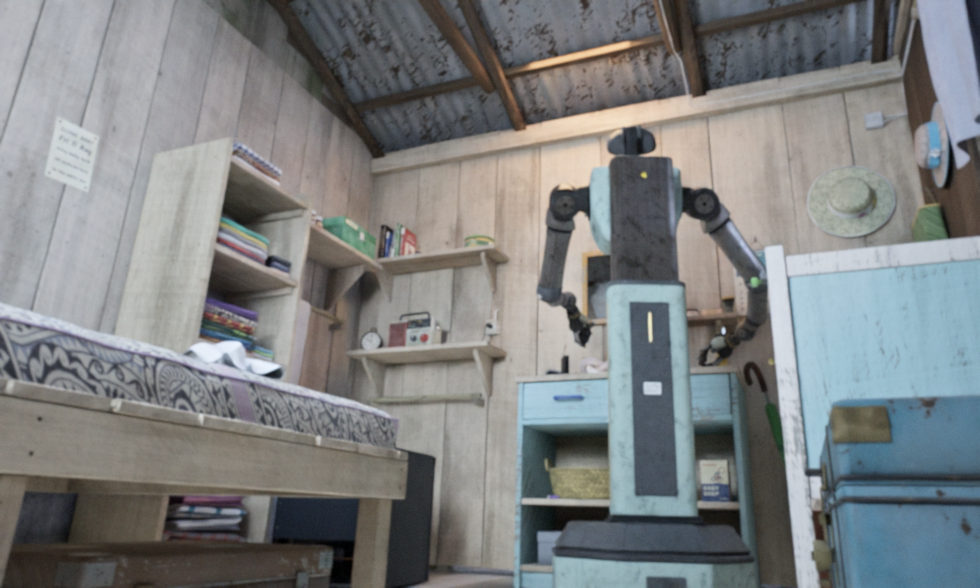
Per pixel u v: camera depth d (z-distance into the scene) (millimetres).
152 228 2594
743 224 3292
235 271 2710
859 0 3097
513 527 3250
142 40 2734
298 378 3261
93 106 2506
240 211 3028
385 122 4161
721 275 3254
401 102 3964
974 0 1971
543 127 3836
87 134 2469
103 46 2570
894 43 3173
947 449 676
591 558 1758
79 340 1051
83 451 1014
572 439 3261
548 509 3102
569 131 3763
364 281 4038
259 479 1338
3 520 939
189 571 1253
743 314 3138
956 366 1457
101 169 2512
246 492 1975
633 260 2064
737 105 3436
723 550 1752
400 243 3821
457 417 3537
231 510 2466
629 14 3383
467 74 3792
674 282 2020
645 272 2050
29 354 976
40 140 2310
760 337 3100
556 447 3278
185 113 2908
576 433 3157
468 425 3500
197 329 2363
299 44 3662
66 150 2389
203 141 2985
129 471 1080
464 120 4059
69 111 2417
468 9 3341
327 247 3412
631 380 1930
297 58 3681
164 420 1147
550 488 3154
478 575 3204
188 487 2060
